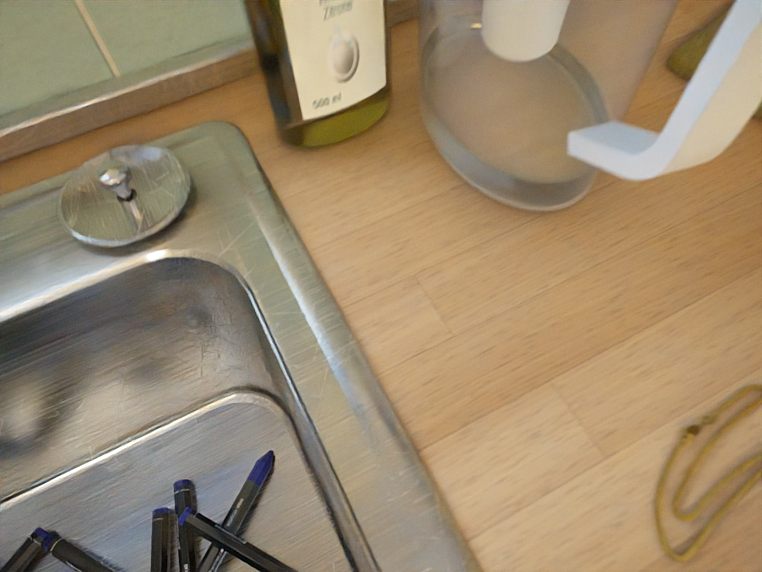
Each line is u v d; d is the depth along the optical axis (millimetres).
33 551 391
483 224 315
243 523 406
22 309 296
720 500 236
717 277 292
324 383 266
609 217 315
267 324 284
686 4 414
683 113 187
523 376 268
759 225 309
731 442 248
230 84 385
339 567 389
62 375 347
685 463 244
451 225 316
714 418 251
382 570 224
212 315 362
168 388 411
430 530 230
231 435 440
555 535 231
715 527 231
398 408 262
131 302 328
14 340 308
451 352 275
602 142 241
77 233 308
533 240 309
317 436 254
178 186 327
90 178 334
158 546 389
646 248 303
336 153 348
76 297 306
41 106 347
